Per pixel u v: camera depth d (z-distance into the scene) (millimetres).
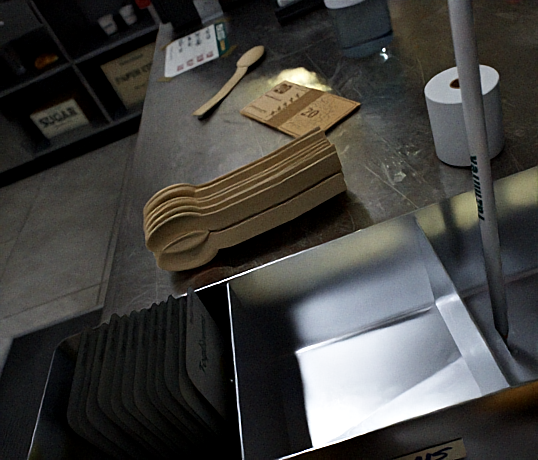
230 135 552
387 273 285
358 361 295
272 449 240
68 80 3137
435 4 602
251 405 233
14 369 1799
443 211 261
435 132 380
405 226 264
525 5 525
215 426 219
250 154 508
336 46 617
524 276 296
